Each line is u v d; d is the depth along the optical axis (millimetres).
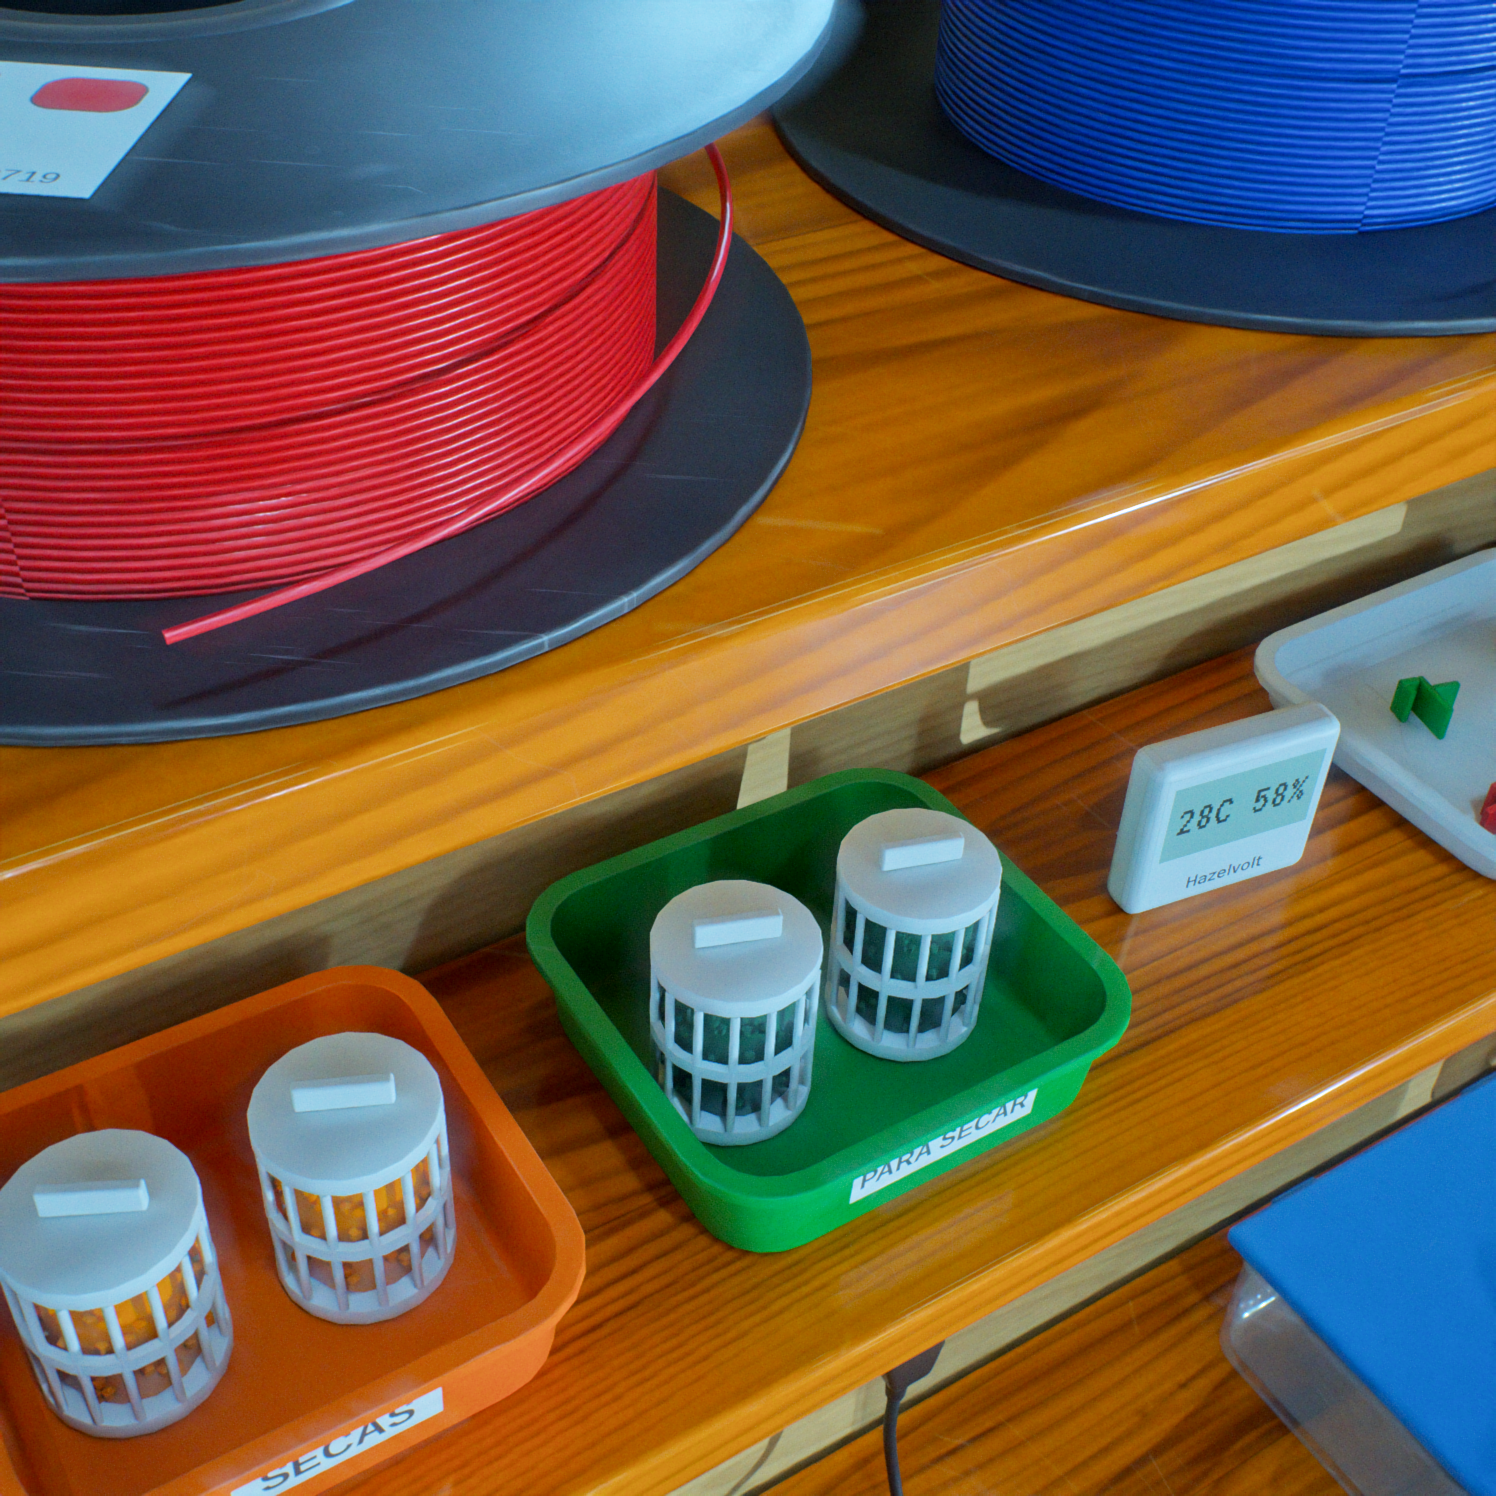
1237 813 583
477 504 225
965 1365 967
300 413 233
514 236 240
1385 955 588
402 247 228
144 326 220
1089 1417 946
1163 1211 530
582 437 234
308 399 233
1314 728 577
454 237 232
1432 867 621
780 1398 466
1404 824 637
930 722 643
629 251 268
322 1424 408
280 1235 454
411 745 231
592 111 221
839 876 520
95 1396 432
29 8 282
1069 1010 539
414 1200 457
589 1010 504
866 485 280
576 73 230
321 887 235
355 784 229
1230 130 337
